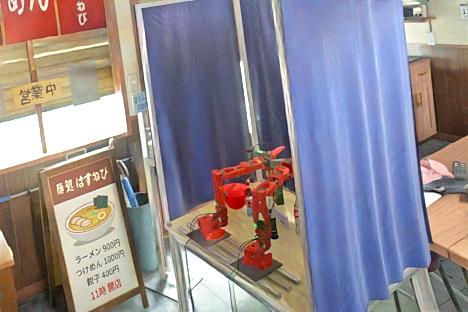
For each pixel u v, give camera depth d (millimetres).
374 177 1416
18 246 2808
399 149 1485
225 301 2554
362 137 1364
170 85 2089
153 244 2963
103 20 3080
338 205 1291
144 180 3260
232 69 2260
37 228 2873
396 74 1480
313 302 1269
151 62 2030
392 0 1489
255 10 2206
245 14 2276
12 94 2862
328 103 1290
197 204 2131
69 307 2383
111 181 2678
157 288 2739
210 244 1748
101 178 2652
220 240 1771
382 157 1422
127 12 3256
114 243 2595
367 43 1410
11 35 2780
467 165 2114
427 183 1974
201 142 2154
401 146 1484
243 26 2293
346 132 1348
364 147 1365
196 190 2134
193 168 2132
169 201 2027
